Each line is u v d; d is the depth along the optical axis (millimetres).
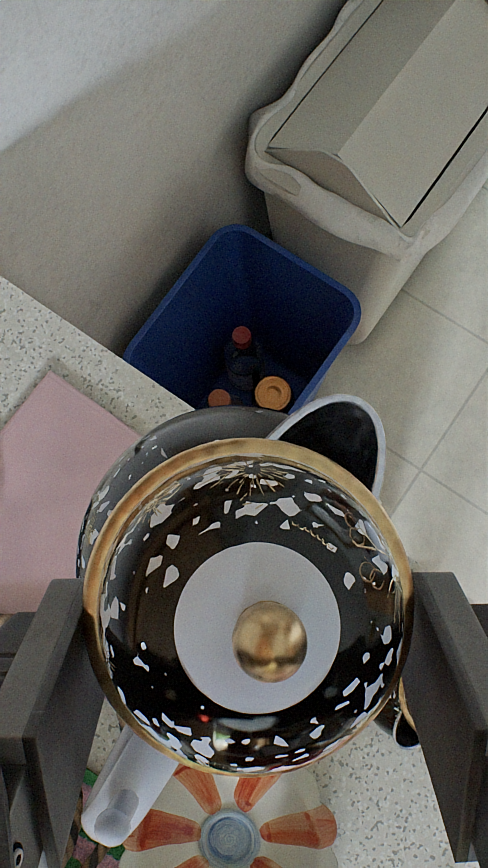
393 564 97
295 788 446
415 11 993
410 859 466
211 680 87
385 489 1435
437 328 1504
